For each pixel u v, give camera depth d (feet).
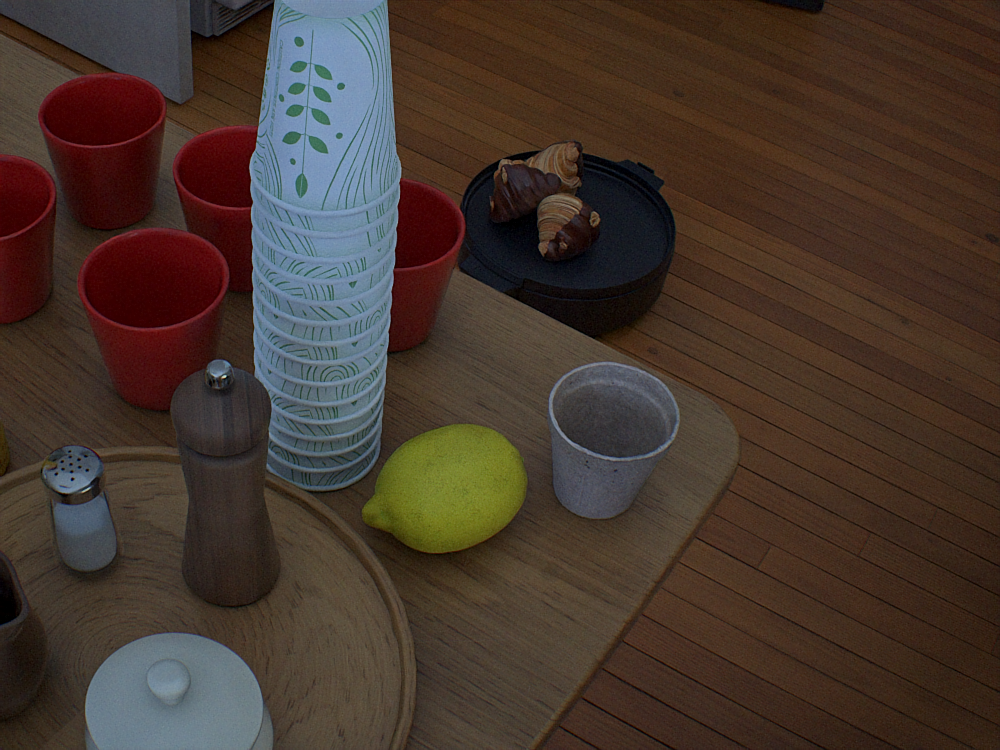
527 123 7.918
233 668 1.918
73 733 2.058
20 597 1.935
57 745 2.036
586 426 2.689
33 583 2.300
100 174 3.087
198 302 2.859
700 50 8.684
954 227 7.314
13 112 3.618
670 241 6.551
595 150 7.733
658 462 2.731
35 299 2.957
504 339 3.008
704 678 4.955
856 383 6.295
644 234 6.639
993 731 4.679
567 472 2.533
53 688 2.126
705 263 6.977
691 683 4.937
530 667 2.324
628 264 6.452
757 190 7.503
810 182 7.590
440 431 2.498
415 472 2.421
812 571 5.382
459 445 2.453
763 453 5.924
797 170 7.677
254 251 2.392
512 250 6.499
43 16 8.290
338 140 2.099
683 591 5.302
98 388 2.827
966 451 5.934
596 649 2.357
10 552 2.350
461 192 7.365
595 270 6.407
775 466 5.861
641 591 2.466
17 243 2.783
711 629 5.147
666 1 9.179
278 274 2.304
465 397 2.862
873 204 7.451
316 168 2.126
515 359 2.959
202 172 3.108
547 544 2.553
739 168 7.663
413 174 7.472
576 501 2.577
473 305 3.093
